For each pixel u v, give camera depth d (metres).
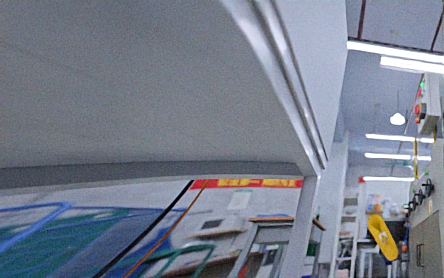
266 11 0.324
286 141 0.547
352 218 4.465
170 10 0.331
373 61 4.364
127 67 0.418
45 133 0.579
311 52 0.521
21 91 0.480
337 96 0.927
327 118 0.761
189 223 5.151
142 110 0.510
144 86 0.452
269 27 0.336
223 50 0.318
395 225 2.235
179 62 0.399
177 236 5.058
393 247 2.081
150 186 5.374
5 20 0.379
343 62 1.020
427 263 1.396
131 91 0.465
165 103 0.489
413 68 3.645
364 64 4.423
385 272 4.545
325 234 5.238
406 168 9.296
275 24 0.350
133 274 4.833
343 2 0.898
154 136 0.596
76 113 0.523
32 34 0.390
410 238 1.959
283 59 0.387
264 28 0.337
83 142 0.611
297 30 0.423
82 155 0.661
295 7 0.407
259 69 0.346
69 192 5.286
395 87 5.024
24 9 0.364
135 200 5.263
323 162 0.788
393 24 3.706
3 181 0.680
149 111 0.513
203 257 4.954
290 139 0.539
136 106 0.500
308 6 0.477
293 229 0.687
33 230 2.262
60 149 0.633
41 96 0.488
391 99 5.391
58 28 0.377
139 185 5.371
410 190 2.138
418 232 1.690
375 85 4.950
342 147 6.277
